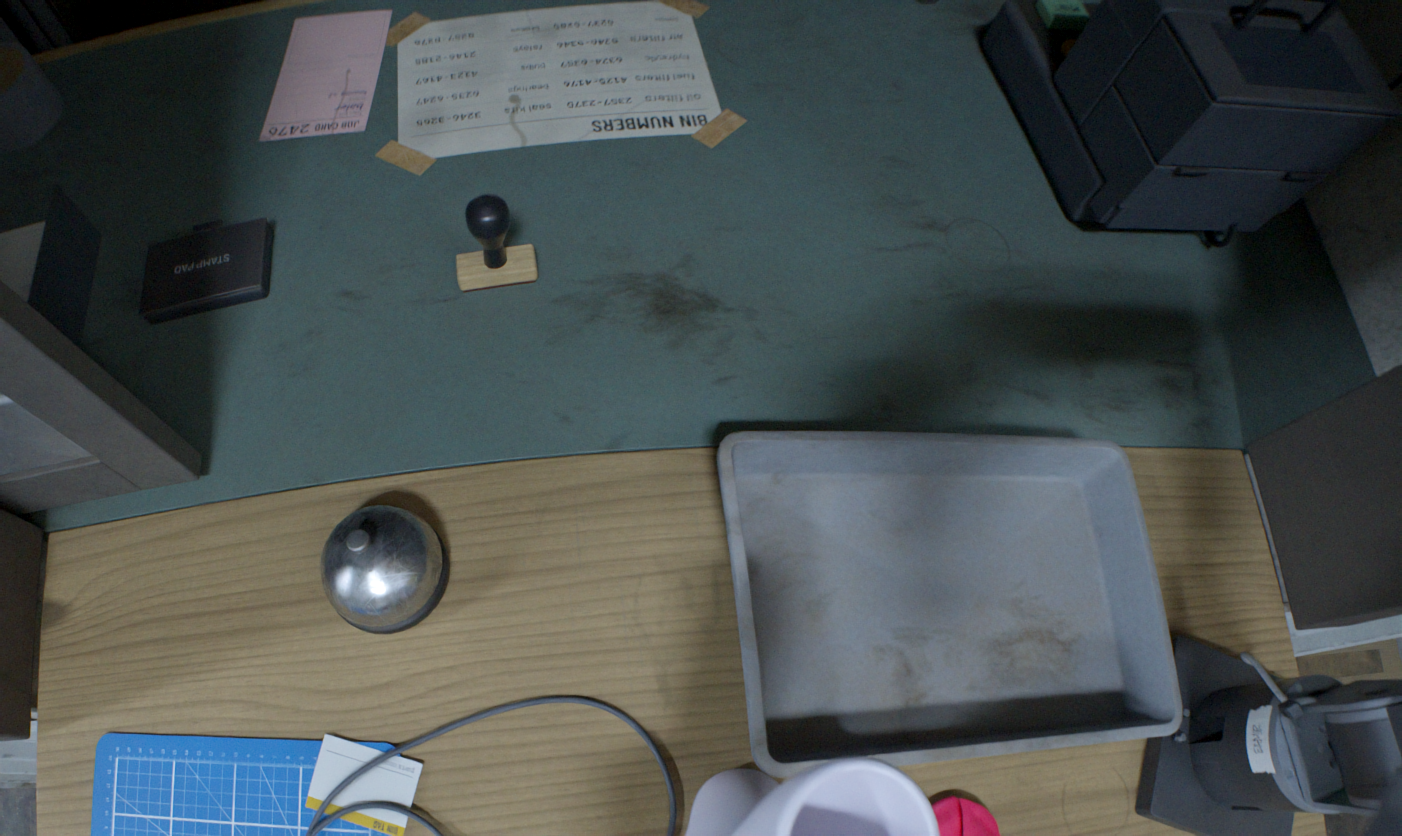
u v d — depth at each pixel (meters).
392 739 0.414
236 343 0.457
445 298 0.460
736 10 0.512
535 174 0.478
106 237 0.476
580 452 0.441
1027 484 0.434
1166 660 0.375
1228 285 0.469
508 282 0.454
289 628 0.424
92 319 0.463
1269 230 0.480
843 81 0.497
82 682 0.420
